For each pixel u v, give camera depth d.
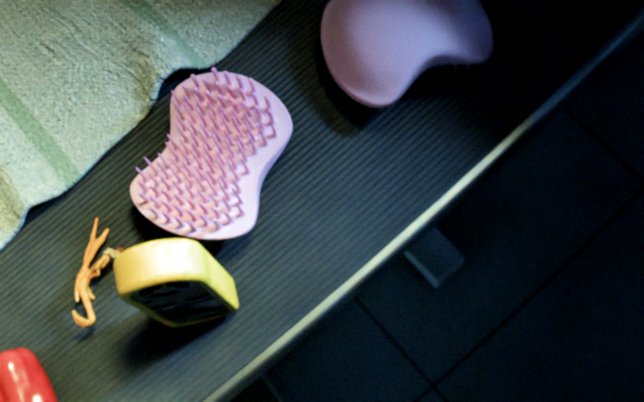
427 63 0.445
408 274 1.033
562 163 1.021
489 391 0.945
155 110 0.531
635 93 1.021
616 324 0.923
